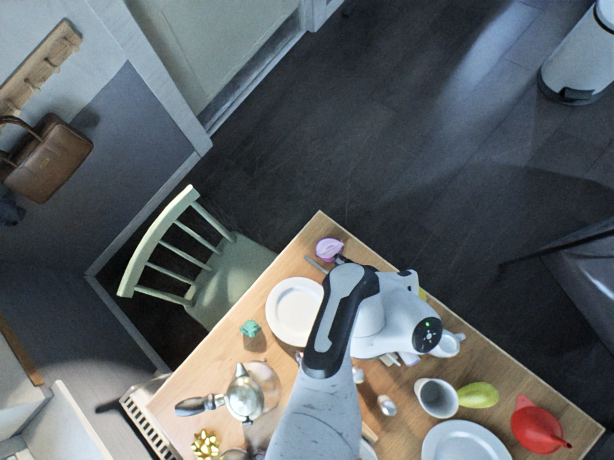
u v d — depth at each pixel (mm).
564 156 1613
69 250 1810
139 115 1569
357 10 2132
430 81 1885
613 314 1089
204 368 1083
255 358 1051
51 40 1075
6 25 980
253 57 2036
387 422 917
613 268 1095
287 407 532
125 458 1092
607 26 1343
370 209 1787
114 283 2065
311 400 510
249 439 994
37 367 1136
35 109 1200
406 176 1783
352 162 1880
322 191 1881
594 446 1316
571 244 1106
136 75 1418
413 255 1673
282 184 1953
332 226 1097
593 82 1551
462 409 881
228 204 2008
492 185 1662
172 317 1913
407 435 897
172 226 2066
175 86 1595
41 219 1537
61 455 1028
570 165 1597
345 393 511
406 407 915
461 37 1906
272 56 2168
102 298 1956
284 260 1109
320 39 2146
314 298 1046
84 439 1023
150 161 1830
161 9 1406
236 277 1422
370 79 1983
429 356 932
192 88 1832
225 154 2102
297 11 2059
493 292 1543
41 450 1049
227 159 2090
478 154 1718
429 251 1659
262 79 2178
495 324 1509
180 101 1682
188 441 1037
